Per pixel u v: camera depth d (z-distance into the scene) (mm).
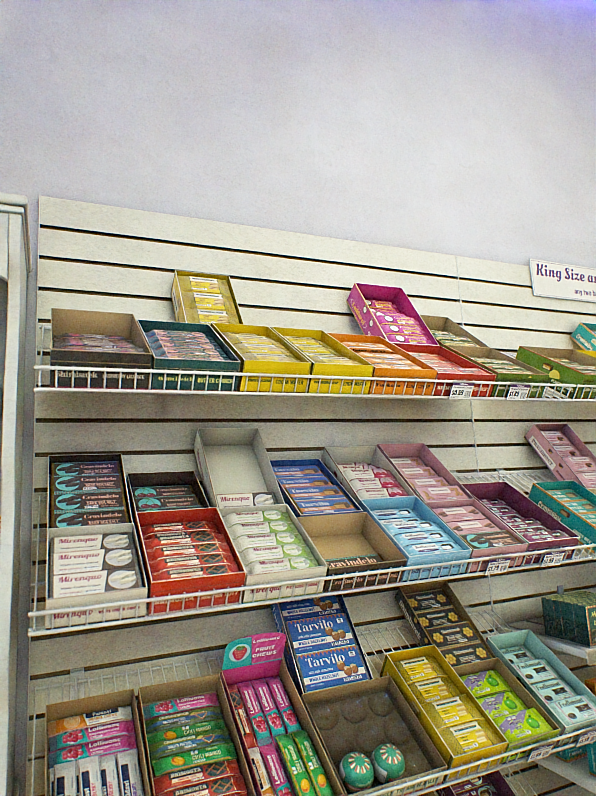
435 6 2003
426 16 1976
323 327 1578
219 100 1591
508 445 1787
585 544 1320
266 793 1008
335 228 1674
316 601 1376
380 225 1742
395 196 1785
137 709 1140
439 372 1232
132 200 1441
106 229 1383
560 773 1423
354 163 1742
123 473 1223
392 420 1632
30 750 1142
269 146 1631
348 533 1268
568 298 1981
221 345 1161
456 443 1692
